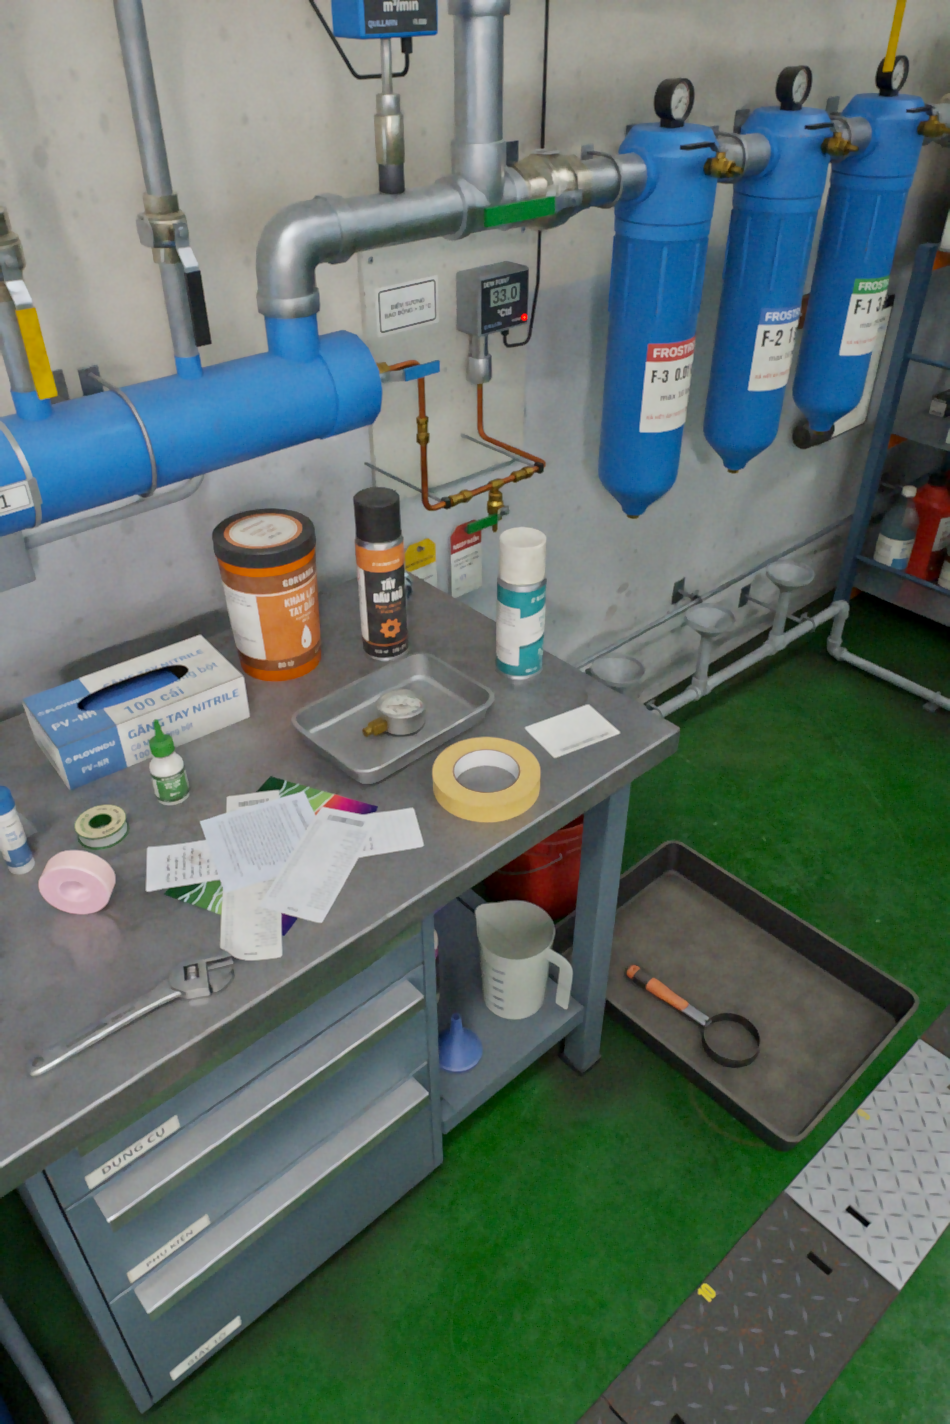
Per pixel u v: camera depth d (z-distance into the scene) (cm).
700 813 227.1
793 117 160.6
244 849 112.9
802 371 208.1
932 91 225.1
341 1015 118.2
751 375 183.7
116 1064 91.3
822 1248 150.9
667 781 235.8
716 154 144.7
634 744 128.3
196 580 152.3
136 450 109.3
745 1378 137.2
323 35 128.7
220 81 122.8
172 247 106.7
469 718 127.5
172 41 117.3
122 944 102.4
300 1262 138.3
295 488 157.0
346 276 146.4
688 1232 152.7
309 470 157.2
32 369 98.6
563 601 217.2
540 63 152.5
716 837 220.9
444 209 125.2
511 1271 148.2
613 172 141.7
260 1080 113.1
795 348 234.1
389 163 119.3
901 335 245.9
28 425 103.8
